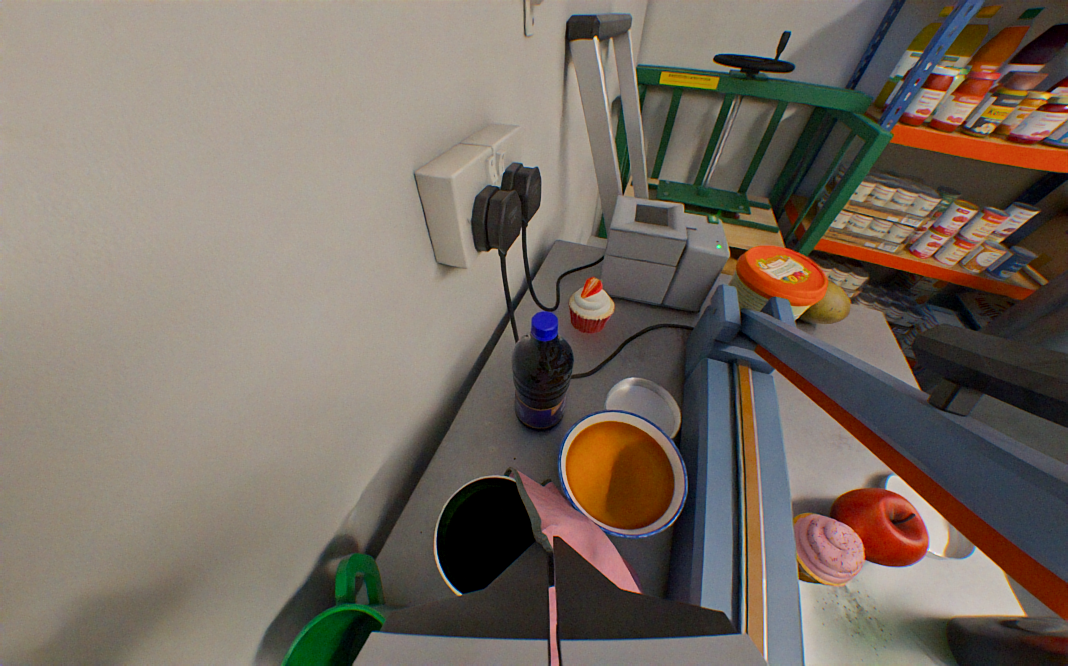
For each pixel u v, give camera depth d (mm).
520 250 525
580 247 625
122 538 119
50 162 79
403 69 195
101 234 94
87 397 100
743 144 1384
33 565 94
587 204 1048
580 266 584
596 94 481
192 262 122
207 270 129
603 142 529
